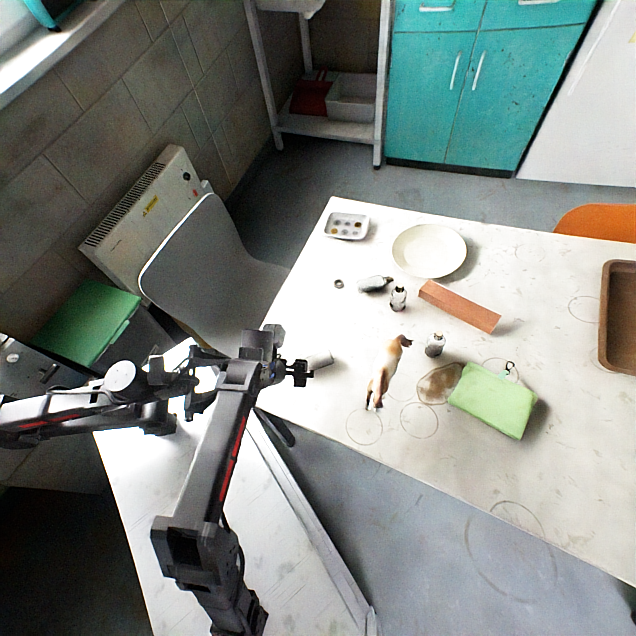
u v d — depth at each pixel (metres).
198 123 1.928
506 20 1.583
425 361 0.925
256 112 2.342
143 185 1.639
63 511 1.630
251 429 1.509
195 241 1.292
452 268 1.027
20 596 1.513
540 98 1.739
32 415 0.789
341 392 0.918
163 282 1.219
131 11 1.499
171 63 1.701
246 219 2.330
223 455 0.529
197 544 0.468
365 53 2.461
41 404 0.795
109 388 0.705
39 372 1.210
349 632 0.750
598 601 1.258
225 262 1.438
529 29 1.581
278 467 1.421
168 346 1.737
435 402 0.873
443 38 1.697
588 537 0.726
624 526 0.729
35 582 1.524
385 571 1.349
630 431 0.797
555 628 1.240
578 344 0.893
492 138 1.938
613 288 0.945
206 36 1.842
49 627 1.449
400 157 2.218
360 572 1.358
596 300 0.939
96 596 1.464
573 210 1.027
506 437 0.818
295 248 2.149
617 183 1.934
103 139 1.508
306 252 1.160
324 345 0.990
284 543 0.831
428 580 1.322
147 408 0.894
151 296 1.189
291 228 2.232
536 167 1.997
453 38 1.684
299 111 2.439
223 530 0.490
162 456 0.968
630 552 0.712
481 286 1.004
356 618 1.185
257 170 2.521
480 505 0.766
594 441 0.795
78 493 1.654
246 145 2.340
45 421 0.797
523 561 1.316
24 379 1.177
